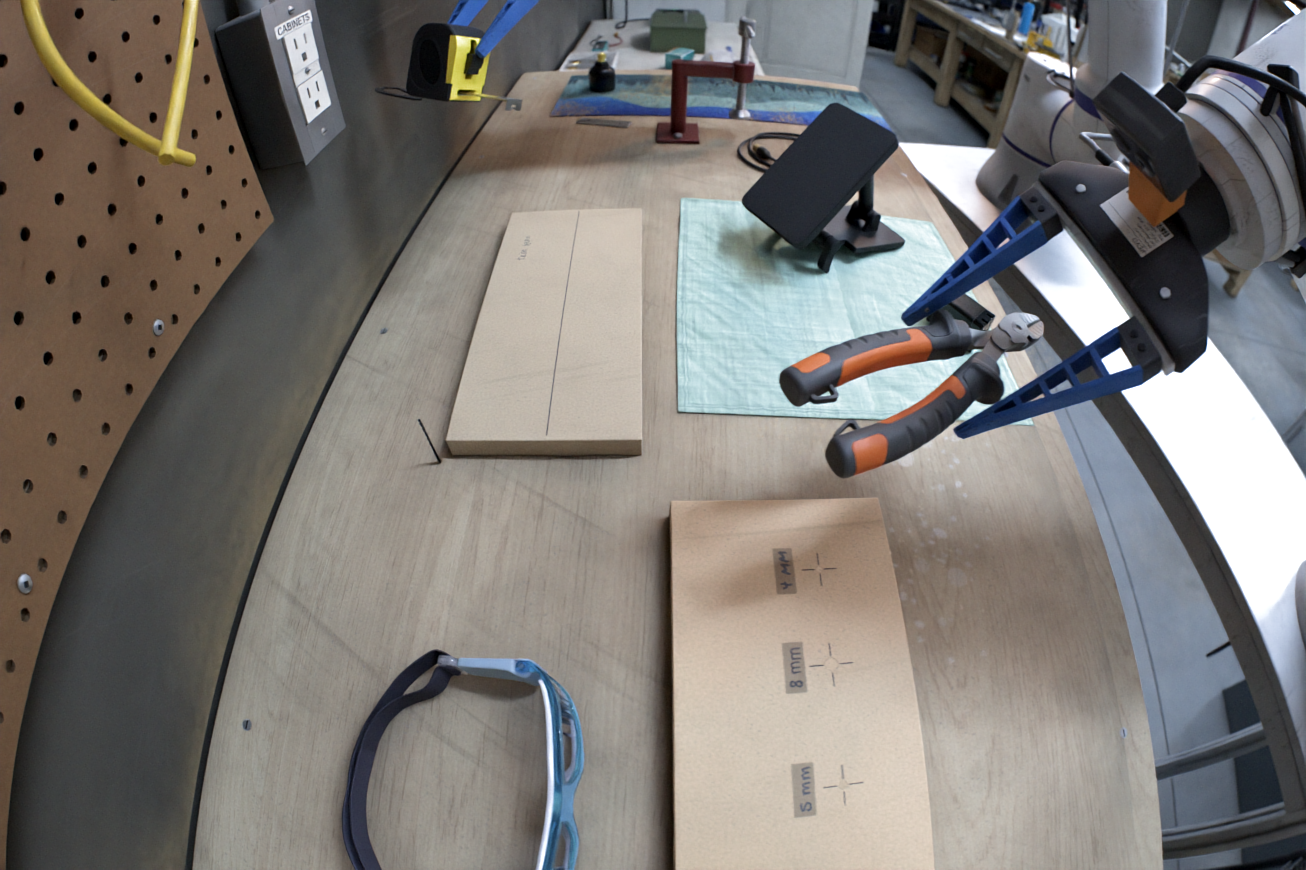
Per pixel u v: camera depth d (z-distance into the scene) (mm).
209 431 293
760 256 550
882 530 343
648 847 243
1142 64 436
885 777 247
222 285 296
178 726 229
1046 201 246
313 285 410
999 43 2399
